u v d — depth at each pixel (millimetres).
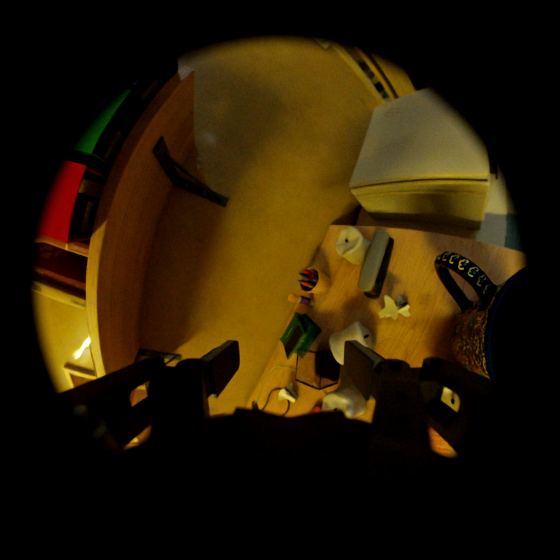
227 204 326
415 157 198
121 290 172
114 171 82
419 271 225
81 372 211
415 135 191
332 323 366
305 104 298
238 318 443
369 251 277
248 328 473
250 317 463
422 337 194
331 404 233
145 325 313
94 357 115
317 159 387
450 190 167
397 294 254
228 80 192
